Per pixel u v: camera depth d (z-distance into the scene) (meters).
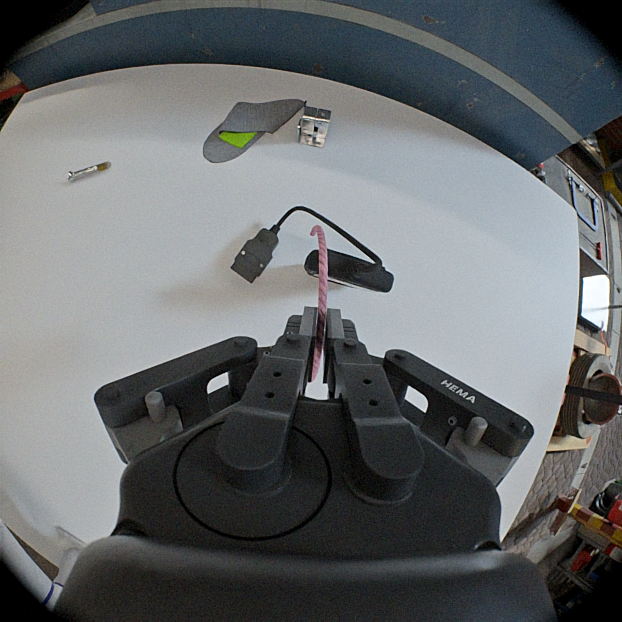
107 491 0.315
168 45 0.324
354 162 0.375
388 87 0.393
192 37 0.311
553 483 1.357
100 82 0.333
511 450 0.057
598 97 0.173
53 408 0.311
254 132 0.357
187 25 0.278
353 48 0.320
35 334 0.312
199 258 0.348
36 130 0.312
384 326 0.369
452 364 0.378
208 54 0.362
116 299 0.334
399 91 0.395
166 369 0.076
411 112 0.391
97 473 0.315
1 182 0.299
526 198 0.411
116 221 0.336
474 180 0.397
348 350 0.098
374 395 0.066
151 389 0.066
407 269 0.376
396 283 0.373
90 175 0.332
